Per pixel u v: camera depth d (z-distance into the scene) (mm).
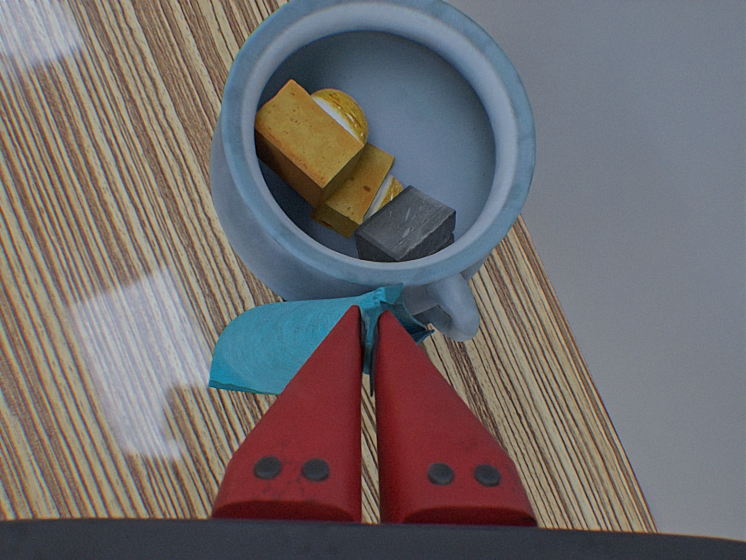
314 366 107
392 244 329
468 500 73
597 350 445
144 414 390
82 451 378
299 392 96
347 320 132
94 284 394
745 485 343
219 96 433
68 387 382
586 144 359
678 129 285
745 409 318
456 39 283
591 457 460
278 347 218
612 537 63
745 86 243
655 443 418
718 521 383
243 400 406
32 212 392
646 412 414
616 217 359
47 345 382
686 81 270
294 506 71
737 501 356
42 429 375
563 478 452
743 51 237
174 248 410
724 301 301
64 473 374
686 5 254
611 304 402
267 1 453
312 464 77
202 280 411
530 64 381
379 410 108
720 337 314
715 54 250
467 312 279
